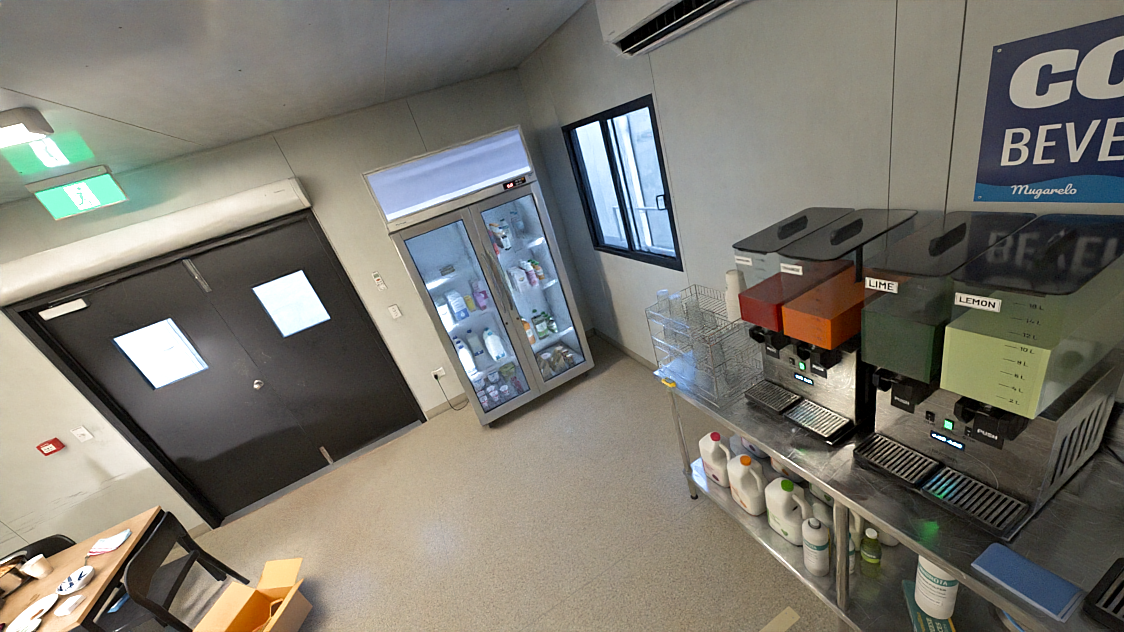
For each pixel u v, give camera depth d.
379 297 3.418
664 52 1.907
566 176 3.416
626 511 2.363
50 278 2.452
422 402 3.827
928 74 1.111
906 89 1.167
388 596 2.328
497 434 3.378
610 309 3.784
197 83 1.627
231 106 2.035
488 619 2.044
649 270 2.863
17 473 2.765
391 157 3.177
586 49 2.430
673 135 2.086
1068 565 0.893
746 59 1.561
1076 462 1.016
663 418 2.963
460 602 2.168
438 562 2.432
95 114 1.600
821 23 1.288
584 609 1.952
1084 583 0.860
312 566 2.695
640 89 2.159
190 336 3.014
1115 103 0.863
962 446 1.062
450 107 3.253
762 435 1.455
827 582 1.571
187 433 3.173
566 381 3.787
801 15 1.329
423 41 2.016
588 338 4.411
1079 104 0.905
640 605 1.895
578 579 2.090
